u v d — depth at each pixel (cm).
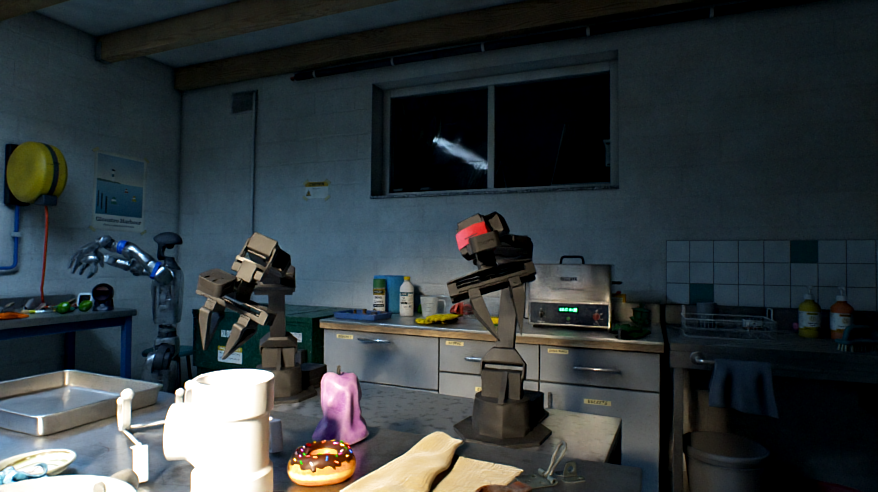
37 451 74.0
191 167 363.4
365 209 305.8
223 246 349.2
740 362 168.5
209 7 273.9
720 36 234.1
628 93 249.3
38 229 281.4
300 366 144.1
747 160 228.6
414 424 119.3
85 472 72.4
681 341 189.3
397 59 293.9
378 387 153.4
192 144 363.6
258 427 63.4
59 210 291.6
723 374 168.7
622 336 190.5
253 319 90.1
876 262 208.8
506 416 108.2
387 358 229.9
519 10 264.7
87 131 306.3
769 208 224.7
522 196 268.7
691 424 234.4
